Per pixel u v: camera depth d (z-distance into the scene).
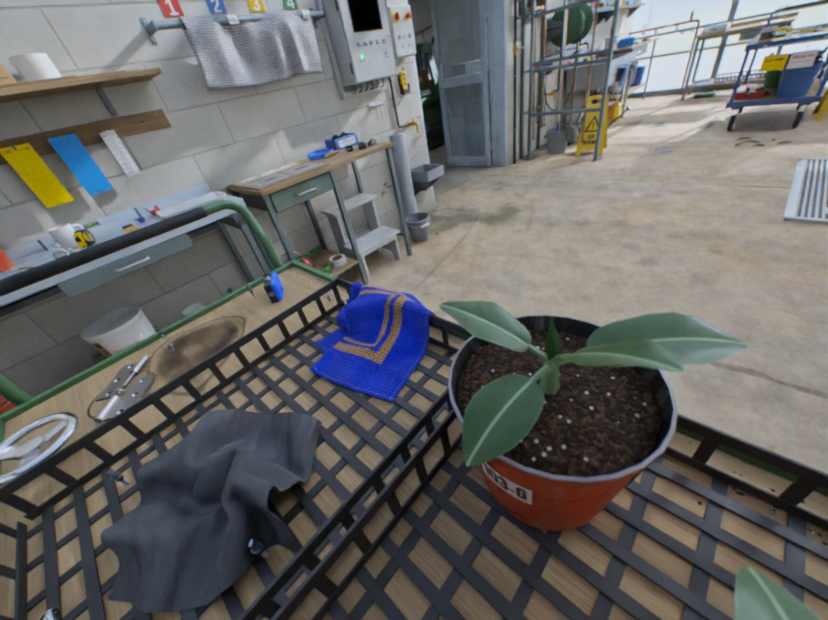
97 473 0.502
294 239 2.408
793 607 0.155
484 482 0.394
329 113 2.317
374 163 2.721
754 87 3.970
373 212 2.566
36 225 1.486
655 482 0.362
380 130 2.667
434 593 0.316
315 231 2.513
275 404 0.555
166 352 0.741
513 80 3.775
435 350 0.591
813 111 3.707
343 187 2.576
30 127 1.392
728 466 0.361
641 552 0.316
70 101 1.450
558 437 0.270
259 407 0.551
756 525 0.317
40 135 1.406
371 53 2.222
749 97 3.572
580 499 0.260
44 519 0.455
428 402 0.502
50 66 1.308
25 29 1.312
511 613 0.296
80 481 0.489
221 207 0.885
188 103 1.744
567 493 0.253
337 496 0.412
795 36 3.202
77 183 1.539
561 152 4.244
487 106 3.901
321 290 0.708
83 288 1.308
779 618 0.151
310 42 1.962
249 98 1.939
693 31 5.419
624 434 0.263
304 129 2.224
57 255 1.268
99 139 1.535
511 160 4.259
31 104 1.377
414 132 2.934
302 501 0.411
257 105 1.980
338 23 2.050
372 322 0.621
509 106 3.870
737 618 0.149
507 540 0.343
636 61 4.613
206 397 0.591
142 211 1.721
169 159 1.756
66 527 0.444
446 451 0.417
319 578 0.298
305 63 1.961
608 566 0.311
